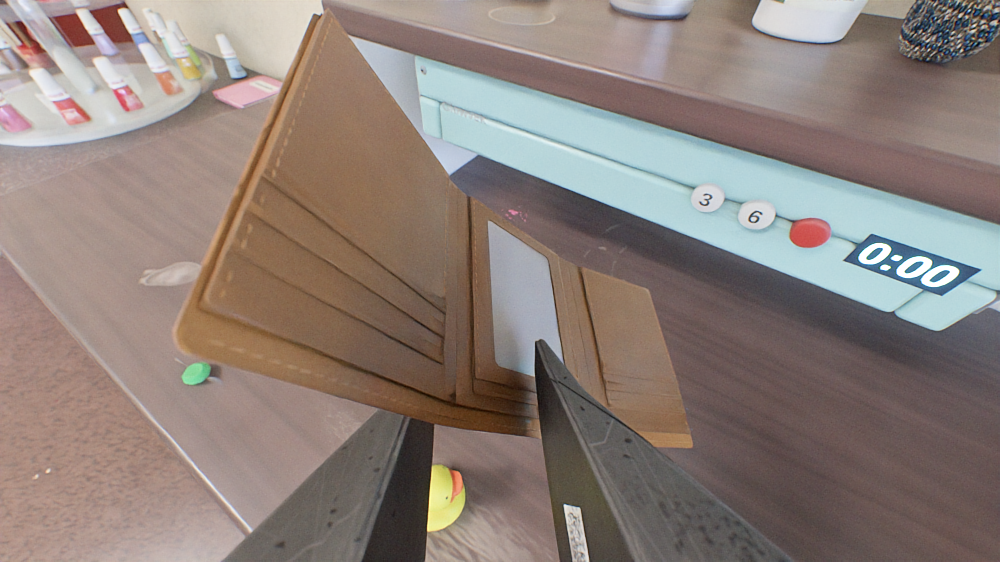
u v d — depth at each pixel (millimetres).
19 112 545
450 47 224
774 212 185
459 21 231
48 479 890
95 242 359
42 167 544
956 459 248
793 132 156
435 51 232
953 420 266
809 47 217
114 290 321
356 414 256
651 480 61
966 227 150
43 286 322
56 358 1101
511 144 254
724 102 164
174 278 332
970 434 259
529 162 254
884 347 306
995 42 235
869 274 180
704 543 51
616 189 229
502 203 421
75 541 812
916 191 146
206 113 672
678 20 248
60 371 1074
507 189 439
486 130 258
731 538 51
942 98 171
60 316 302
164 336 292
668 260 367
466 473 233
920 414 268
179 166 451
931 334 316
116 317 303
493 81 231
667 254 373
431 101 272
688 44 214
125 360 277
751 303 333
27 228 370
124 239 363
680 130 181
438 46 229
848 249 179
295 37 668
